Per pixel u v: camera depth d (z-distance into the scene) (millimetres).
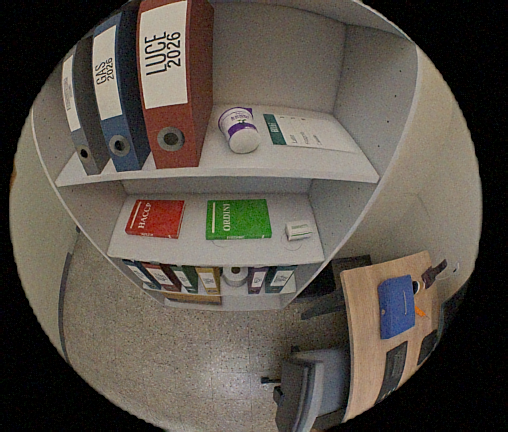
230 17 295
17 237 430
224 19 299
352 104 402
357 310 552
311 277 724
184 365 916
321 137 407
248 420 601
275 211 739
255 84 467
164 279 726
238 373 913
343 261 1448
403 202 921
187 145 287
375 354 412
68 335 736
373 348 433
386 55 198
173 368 884
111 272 1295
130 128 253
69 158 355
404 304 458
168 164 311
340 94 451
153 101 222
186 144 285
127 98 220
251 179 740
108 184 603
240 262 604
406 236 976
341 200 520
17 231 443
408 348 368
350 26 256
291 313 1216
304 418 206
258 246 643
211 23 274
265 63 415
